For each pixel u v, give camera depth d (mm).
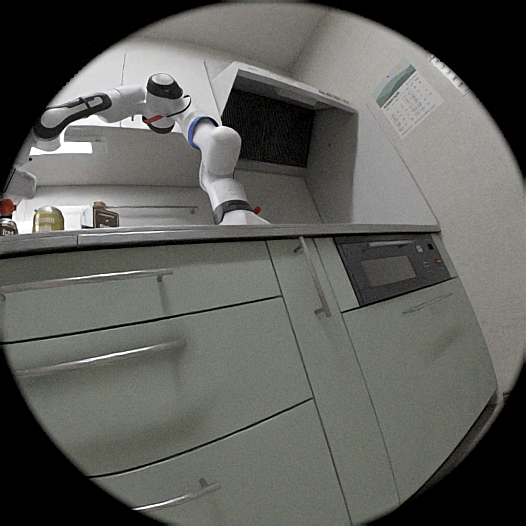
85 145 824
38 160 820
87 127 792
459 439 607
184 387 379
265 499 356
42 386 290
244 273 510
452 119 885
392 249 783
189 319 425
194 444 351
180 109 768
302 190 1705
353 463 447
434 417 593
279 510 356
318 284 531
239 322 463
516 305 770
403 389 580
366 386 537
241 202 680
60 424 282
